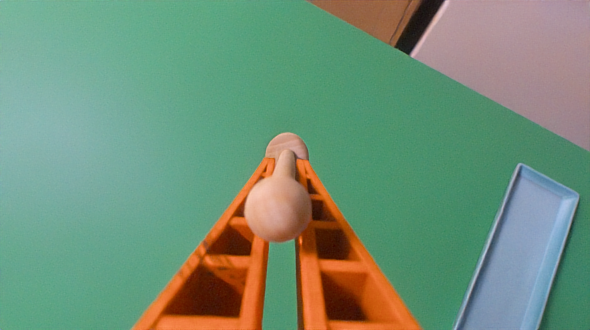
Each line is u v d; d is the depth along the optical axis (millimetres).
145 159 407
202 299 52
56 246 369
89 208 384
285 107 438
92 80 441
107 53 456
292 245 379
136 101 433
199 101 436
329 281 51
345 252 59
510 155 427
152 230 379
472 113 446
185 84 444
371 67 464
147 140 415
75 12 477
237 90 444
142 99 434
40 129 415
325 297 52
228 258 50
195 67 454
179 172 403
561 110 684
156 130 420
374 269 50
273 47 469
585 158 429
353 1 971
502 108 450
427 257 380
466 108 448
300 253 62
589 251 389
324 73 458
